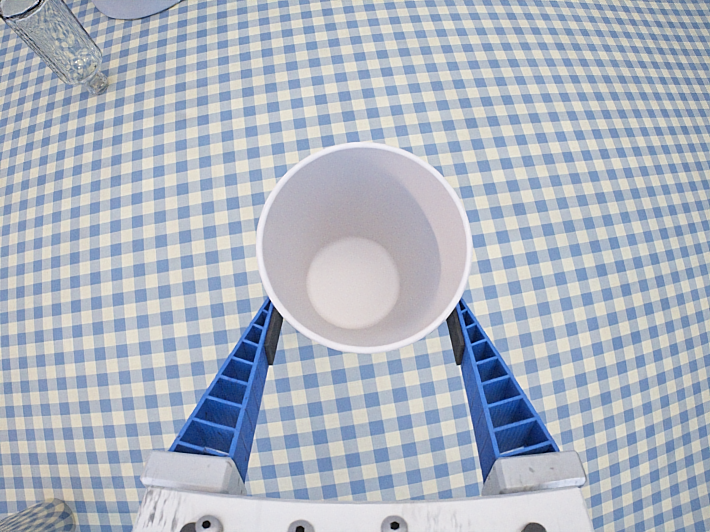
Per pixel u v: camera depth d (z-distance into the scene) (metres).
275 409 0.375
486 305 0.397
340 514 0.087
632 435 0.368
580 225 0.415
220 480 0.105
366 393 0.379
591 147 0.436
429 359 0.386
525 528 0.079
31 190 0.419
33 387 0.372
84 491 0.351
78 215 0.412
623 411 0.374
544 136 0.437
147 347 0.384
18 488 0.348
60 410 0.368
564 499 0.085
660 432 0.368
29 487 0.349
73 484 0.352
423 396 0.378
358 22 0.467
